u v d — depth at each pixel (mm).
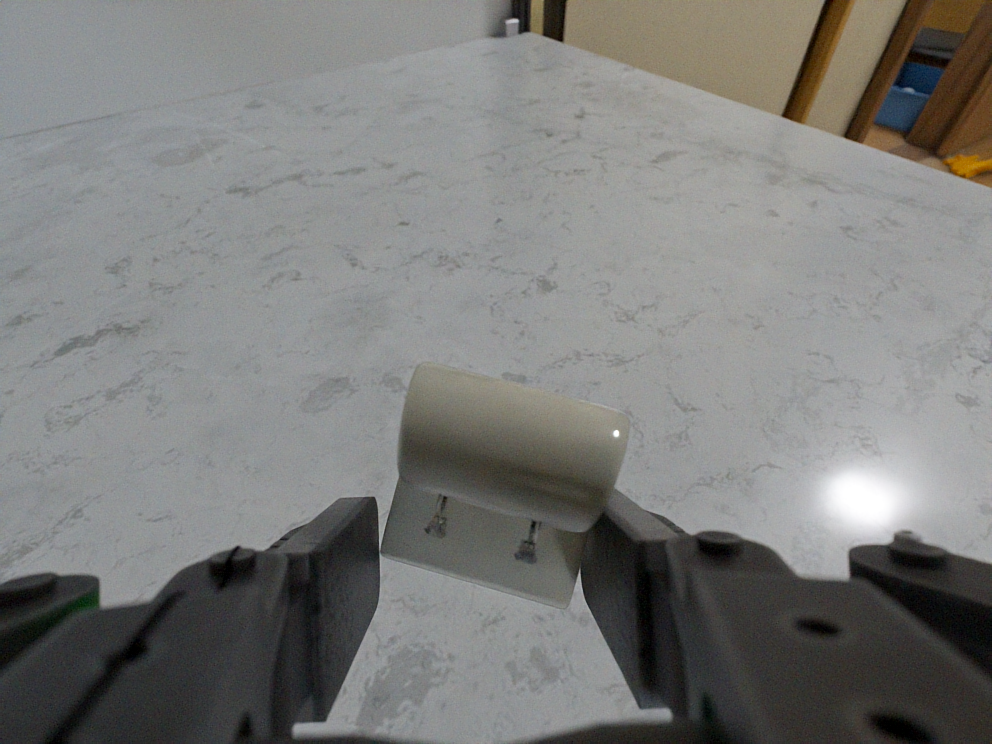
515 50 638
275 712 56
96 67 497
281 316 290
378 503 206
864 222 338
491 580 99
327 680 67
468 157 428
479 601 178
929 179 375
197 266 328
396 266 321
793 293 289
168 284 316
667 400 238
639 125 462
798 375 246
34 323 293
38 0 450
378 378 254
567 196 376
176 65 528
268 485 213
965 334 262
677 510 199
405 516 96
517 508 68
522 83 552
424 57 631
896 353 254
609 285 300
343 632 75
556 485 65
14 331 289
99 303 304
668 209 358
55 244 353
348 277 314
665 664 60
